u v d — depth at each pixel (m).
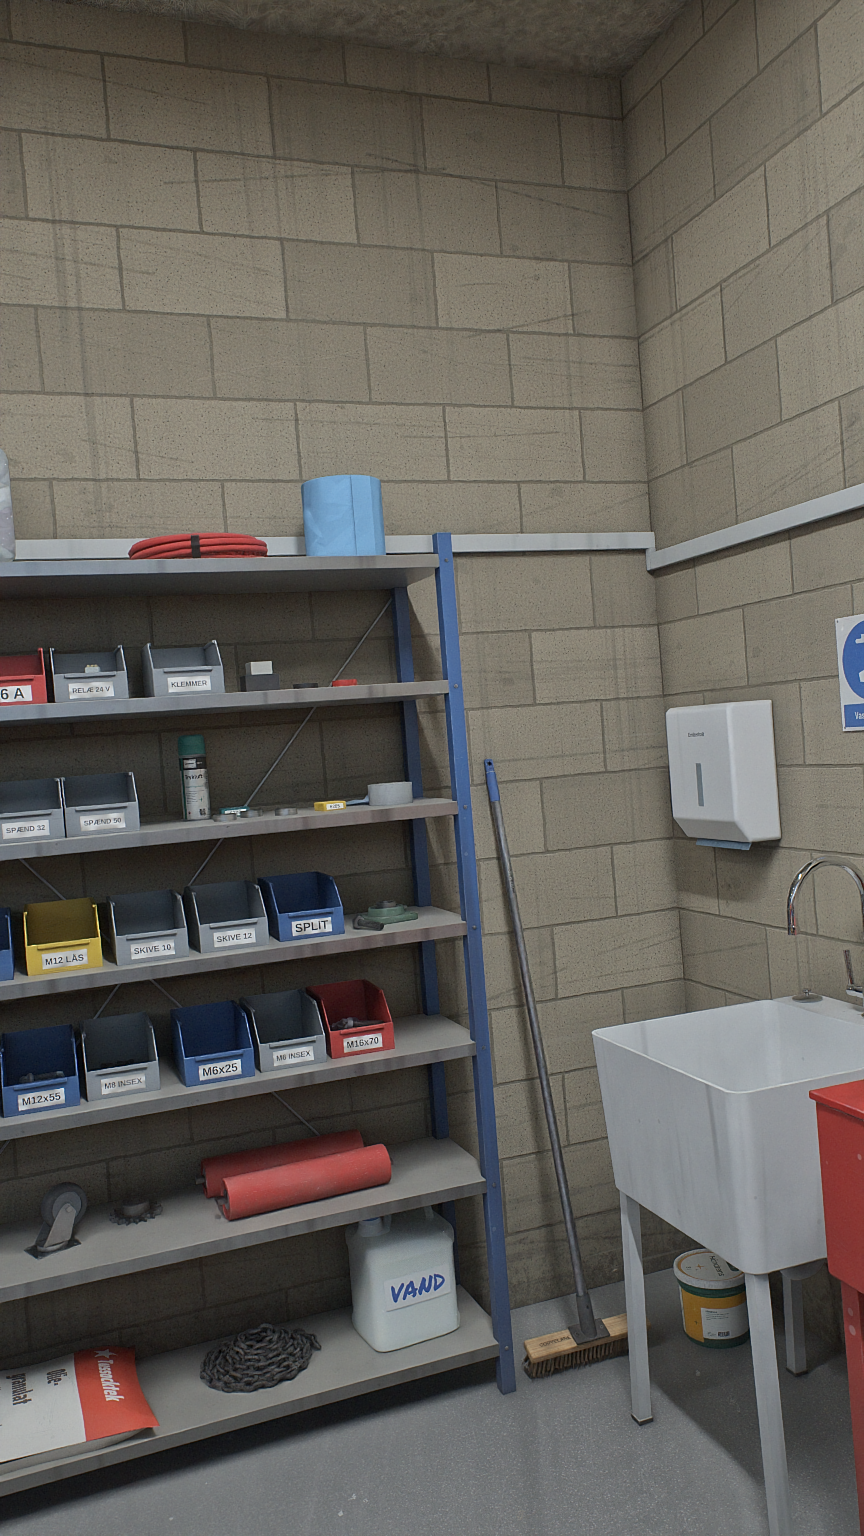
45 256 2.814
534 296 3.257
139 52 2.894
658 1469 2.487
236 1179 2.678
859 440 2.574
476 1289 3.175
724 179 2.943
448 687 2.772
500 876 3.208
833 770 2.734
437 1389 2.850
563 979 3.272
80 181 2.843
